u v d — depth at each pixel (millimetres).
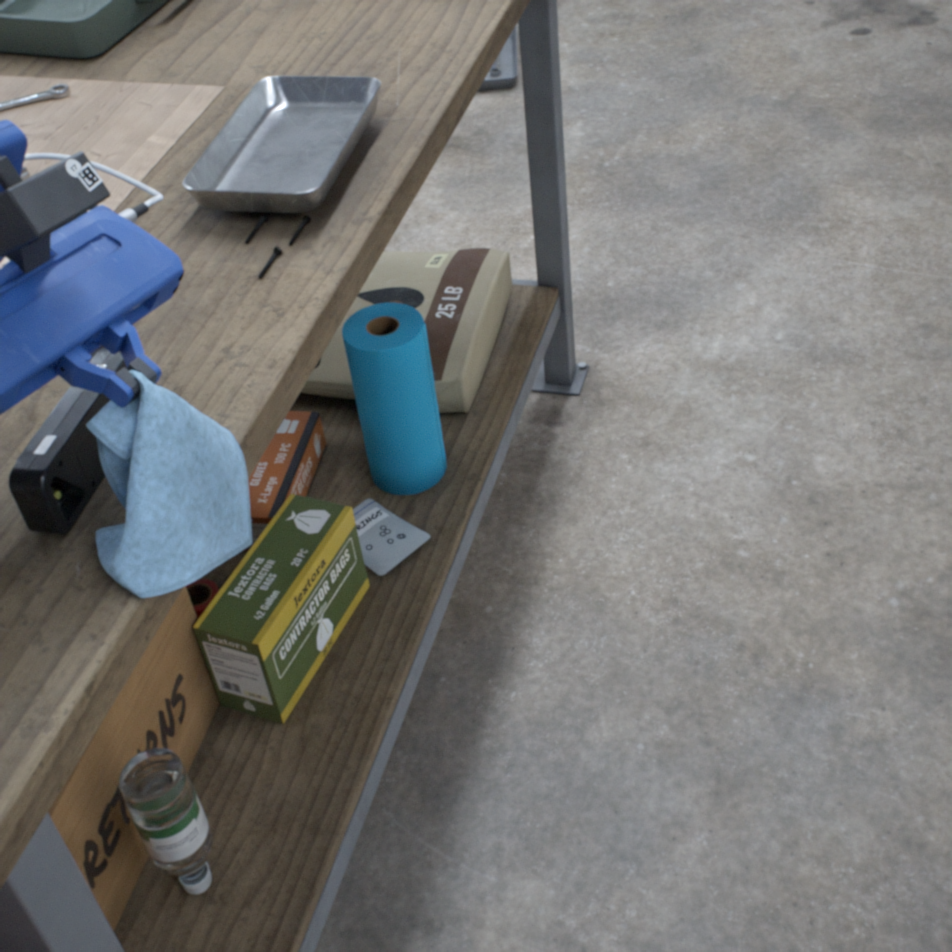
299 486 1831
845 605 1907
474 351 1968
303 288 1133
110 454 886
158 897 1405
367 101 1357
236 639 1474
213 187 1256
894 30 3325
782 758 1720
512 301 2195
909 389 2261
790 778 1696
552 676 1861
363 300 2055
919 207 2695
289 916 1371
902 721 1746
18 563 903
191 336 1094
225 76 1485
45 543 915
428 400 1769
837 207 2730
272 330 1088
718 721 1774
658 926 1562
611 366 2400
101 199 807
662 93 3210
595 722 1793
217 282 1155
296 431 1876
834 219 2697
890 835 1622
